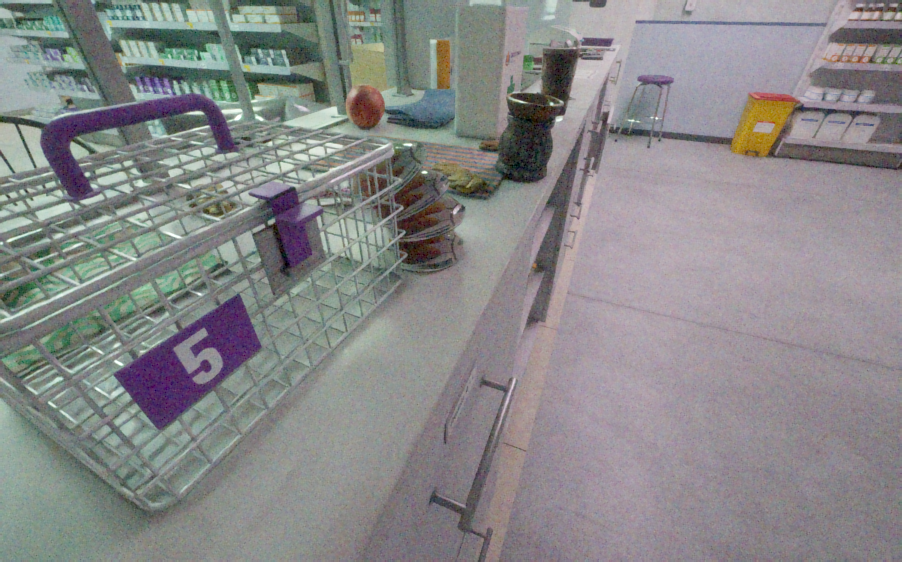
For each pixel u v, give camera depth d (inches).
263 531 7.48
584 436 48.32
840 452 46.78
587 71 64.01
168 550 7.21
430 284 14.23
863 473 44.66
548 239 51.15
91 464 6.45
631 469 44.88
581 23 150.99
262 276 14.12
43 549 7.21
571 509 41.24
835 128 132.19
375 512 7.80
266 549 7.23
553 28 66.74
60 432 5.88
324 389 10.28
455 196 20.95
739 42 136.71
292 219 7.60
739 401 52.81
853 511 41.26
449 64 38.82
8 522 7.59
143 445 6.75
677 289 73.97
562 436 48.30
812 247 87.49
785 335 63.64
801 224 96.93
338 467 8.54
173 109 8.96
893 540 39.01
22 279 5.51
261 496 8.02
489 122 29.29
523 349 54.37
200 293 13.70
